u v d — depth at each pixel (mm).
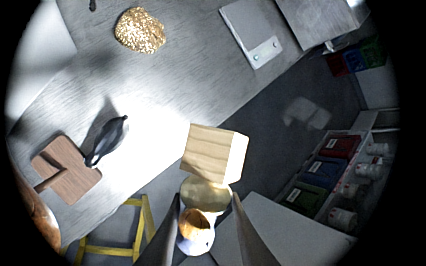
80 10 357
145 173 394
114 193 366
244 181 1549
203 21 473
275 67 561
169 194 1297
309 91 1953
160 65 422
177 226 131
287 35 595
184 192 134
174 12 443
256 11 526
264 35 531
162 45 426
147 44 383
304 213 1254
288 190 1558
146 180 394
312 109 1954
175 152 423
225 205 132
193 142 146
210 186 132
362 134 2009
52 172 306
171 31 437
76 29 354
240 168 159
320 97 2028
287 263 816
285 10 562
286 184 1738
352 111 2318
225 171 128
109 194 362
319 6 469
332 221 1118
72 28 350
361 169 1271
